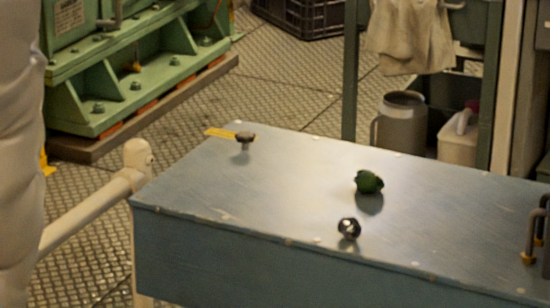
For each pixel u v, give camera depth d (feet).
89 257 11.895
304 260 6.422
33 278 11.535
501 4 10.406
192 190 6.882
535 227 6.531
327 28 17.510
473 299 6.050
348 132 11.532
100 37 14.322
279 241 6.432
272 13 18.067
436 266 6.150
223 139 7.510
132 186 8.176
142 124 14.600
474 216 6.636
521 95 10.695
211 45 16.141
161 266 6.879
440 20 10.626
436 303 6.154
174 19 15.700
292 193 6.861
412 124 11.842
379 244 6.346
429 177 7.061
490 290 5.973
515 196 6.856
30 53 4.549
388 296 6.268
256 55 16.954
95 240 12.199
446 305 6.132
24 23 4.261
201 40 16.103
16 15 4.195
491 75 10.679
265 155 7.308
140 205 6.766
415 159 7.278
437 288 6.119
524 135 10.825
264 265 6.552
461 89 13.192
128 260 11.849
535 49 10.521
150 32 15.652
